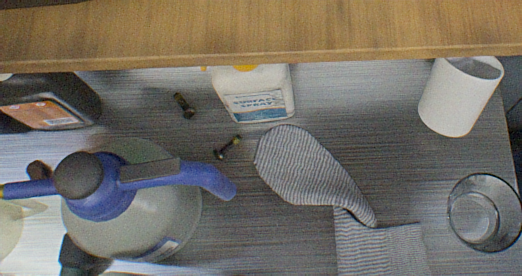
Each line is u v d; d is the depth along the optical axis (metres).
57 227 0.716
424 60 0.815
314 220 0.719
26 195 0.527
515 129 1.320
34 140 0.765
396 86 0.798
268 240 0.709
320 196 0.708
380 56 0.348
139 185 0.535
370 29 0.345
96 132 0.770
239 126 0.773
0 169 0.748
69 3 0.349
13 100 0.647
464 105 0.697
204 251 0.703
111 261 0.698
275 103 0.700
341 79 0.803
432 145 0.761
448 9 0.351
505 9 0.351
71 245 0.666
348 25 0.346
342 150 0.758
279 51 0.339
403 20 0.348
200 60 0.342
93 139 0.765
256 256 0.701
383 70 0.808
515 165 1.129
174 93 0.785
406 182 0.740
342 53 0.341
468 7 0.352
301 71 0.808
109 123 0.775
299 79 0.803
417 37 0.343
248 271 0.693
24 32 0.345
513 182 0.740
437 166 0.749
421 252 0.698
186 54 0.338
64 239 0.673
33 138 0.766
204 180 0.562
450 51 0.345
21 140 0.765
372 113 0.781
